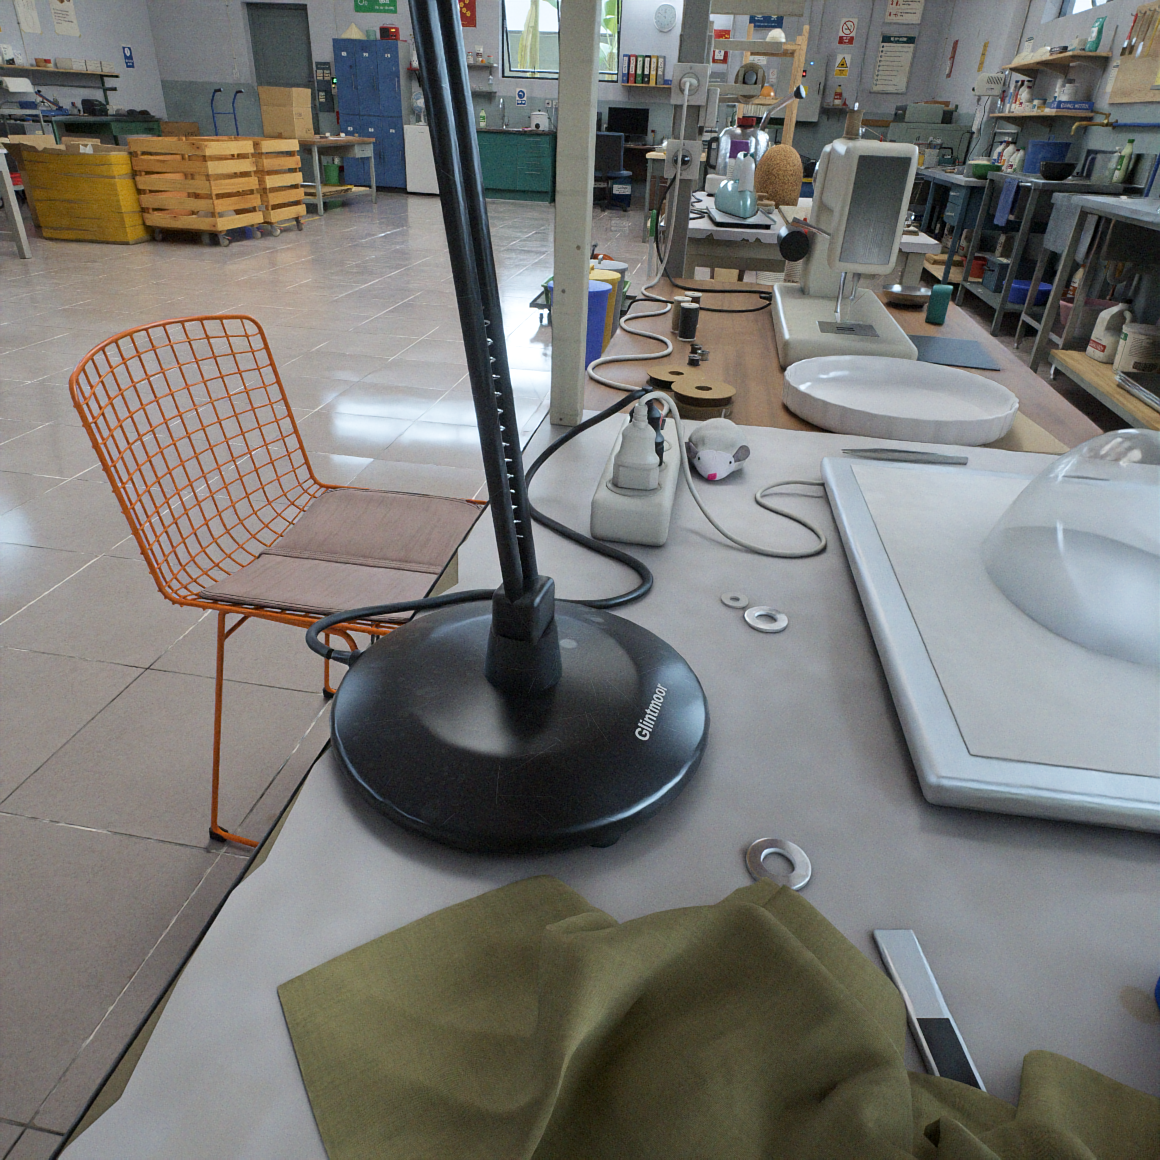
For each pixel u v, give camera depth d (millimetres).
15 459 2708
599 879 339
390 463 2814
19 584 2028
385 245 7162
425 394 3505
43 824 1371
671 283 1799
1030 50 6602
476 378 329
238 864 1316
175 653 1806
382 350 4102
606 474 630
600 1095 244
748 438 820
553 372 804
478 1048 270
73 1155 243
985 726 403
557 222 736
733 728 427
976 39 8226
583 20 659
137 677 1727
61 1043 1058
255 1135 250
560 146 706
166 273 5623
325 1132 251
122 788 1449
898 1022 260
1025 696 426
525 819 341
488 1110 253
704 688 456
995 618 493
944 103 8595
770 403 1060
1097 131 5182
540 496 675
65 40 9943
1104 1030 291
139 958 1166
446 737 370
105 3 10485
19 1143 955
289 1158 245
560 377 805
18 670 1729
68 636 1845
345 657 443
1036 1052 275
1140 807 362
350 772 366
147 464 2717
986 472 708
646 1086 232
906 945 314
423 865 342
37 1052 1046
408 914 321
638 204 11342
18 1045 1053
